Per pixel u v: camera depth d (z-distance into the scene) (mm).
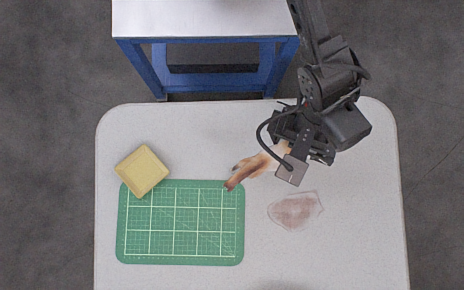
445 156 1671
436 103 1695
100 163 920
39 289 1607
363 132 643
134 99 1692
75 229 1633
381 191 916
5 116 1682
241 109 935
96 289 890
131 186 897
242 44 1388
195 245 899
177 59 1382
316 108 649
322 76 604
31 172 1657
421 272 1620
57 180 1654
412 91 1700
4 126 1677
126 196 910
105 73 1704
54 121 1680
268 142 927
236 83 1477
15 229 1632
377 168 921
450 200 1651
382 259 899
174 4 981
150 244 899
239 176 766
